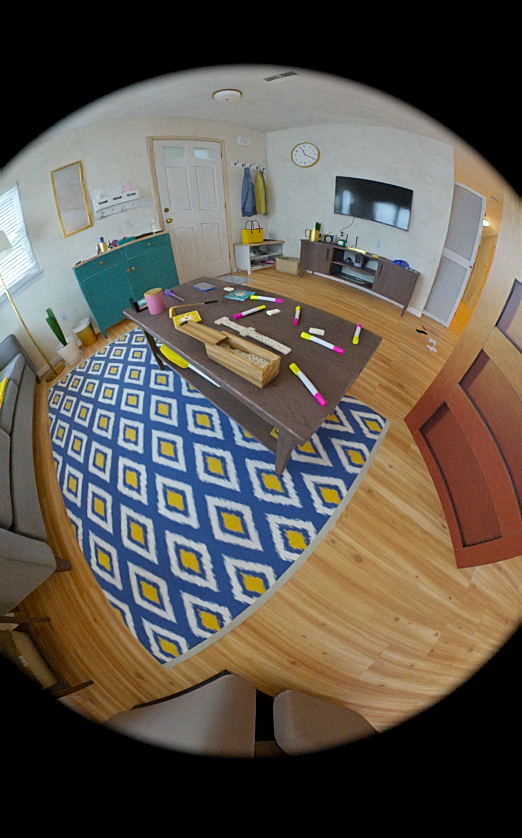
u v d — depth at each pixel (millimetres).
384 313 1715
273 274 2431
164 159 842
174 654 333
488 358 358
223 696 149
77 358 1422
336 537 614
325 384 460
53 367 1414
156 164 849
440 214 731
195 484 766
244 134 905
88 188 639
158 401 1046
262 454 838
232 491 746
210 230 1881
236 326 622
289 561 574
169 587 514
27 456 645
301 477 767
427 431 743
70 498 694
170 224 1515
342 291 2044
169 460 833
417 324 1632
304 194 1630
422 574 440
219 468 807
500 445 327
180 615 447
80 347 1590
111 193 837
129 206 1069
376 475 744
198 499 728
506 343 256
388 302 1950
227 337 524
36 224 519
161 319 722
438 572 417
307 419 402
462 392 504
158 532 643
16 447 576
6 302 712
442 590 354
